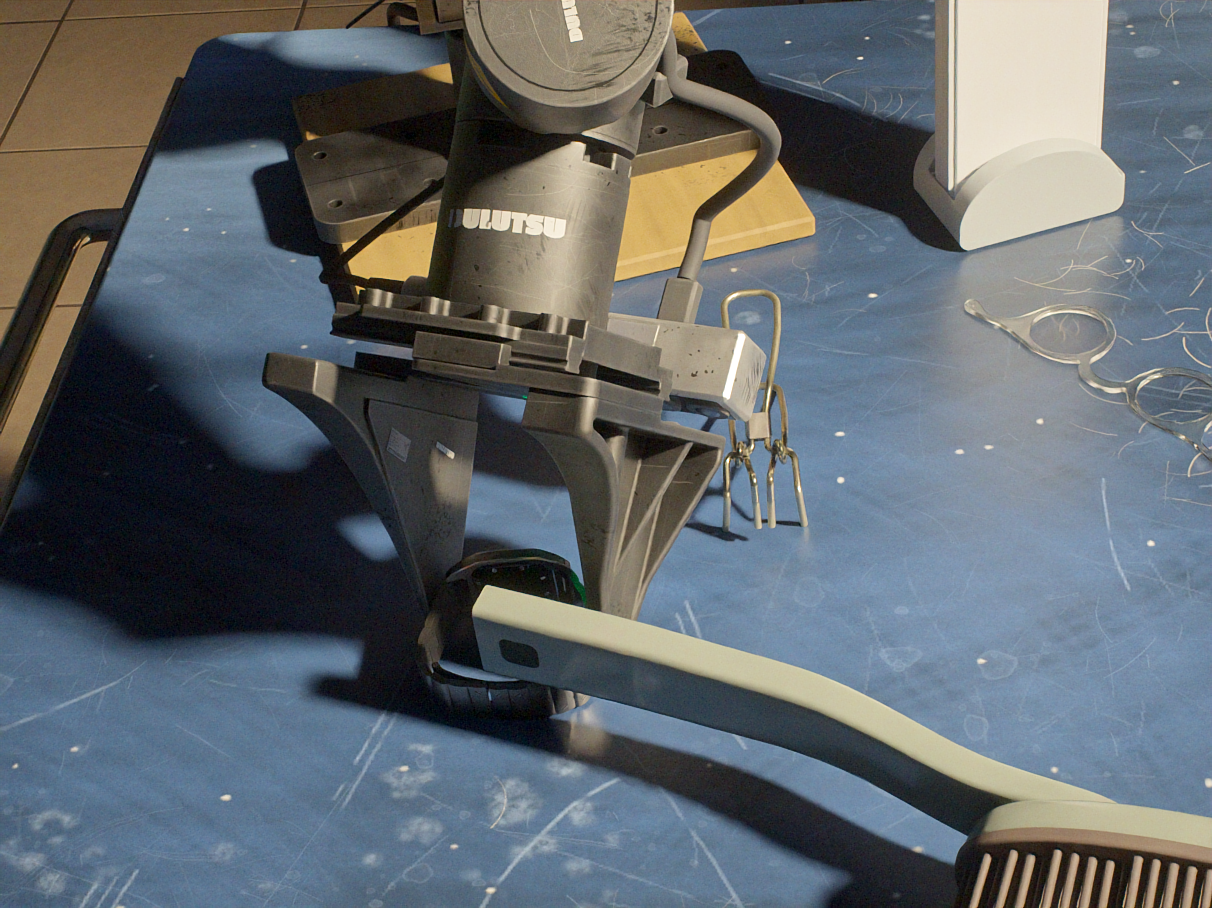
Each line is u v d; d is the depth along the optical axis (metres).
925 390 0.836
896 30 1.042
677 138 0.950
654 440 0.704
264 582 0.788
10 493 0.901
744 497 0.800
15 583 0.800
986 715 0.709
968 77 0.869
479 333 0.650
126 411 0.872
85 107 2.596
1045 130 0.896
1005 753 0.696
